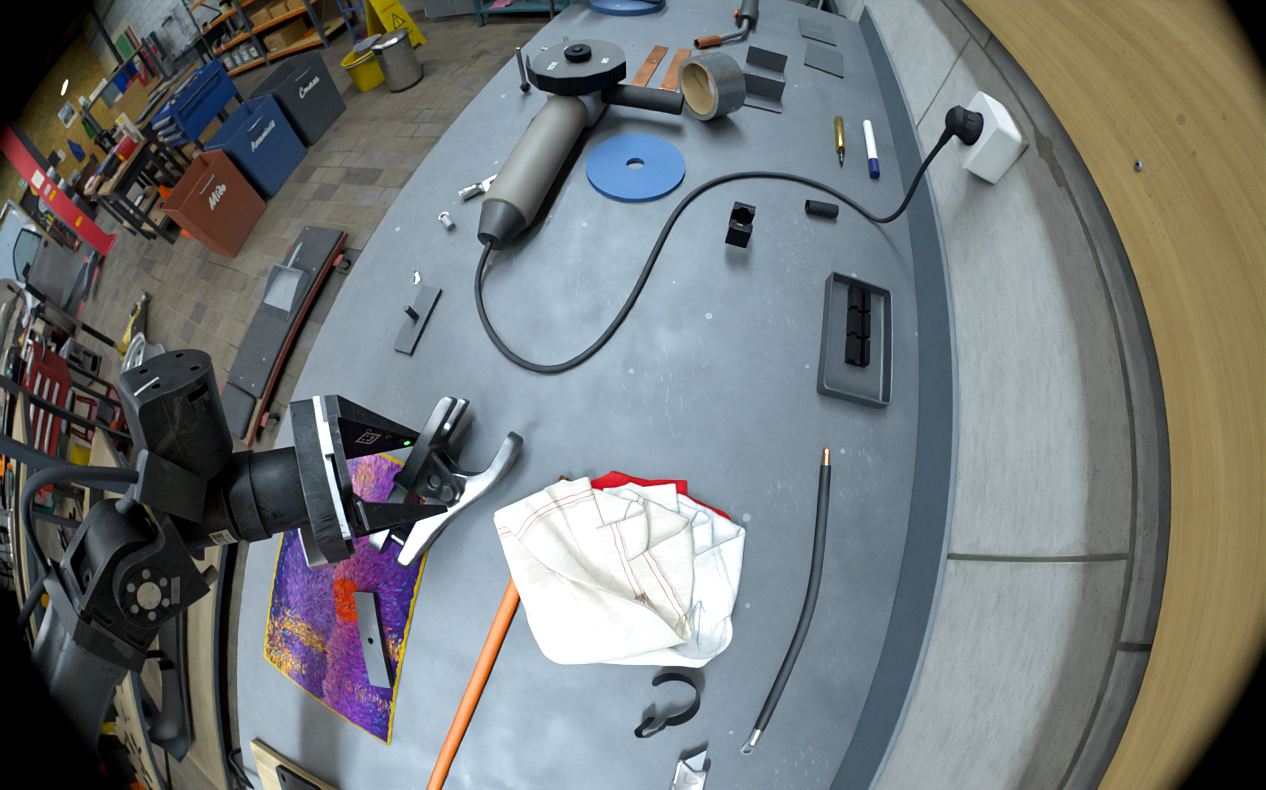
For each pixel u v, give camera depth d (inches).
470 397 14.53
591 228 17.39
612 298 16.15
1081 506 5.95
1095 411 6.25
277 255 57.93
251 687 8.78
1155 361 4.38
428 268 16.53
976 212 13.04
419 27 91.41
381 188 63.12
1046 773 2.56
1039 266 9.18
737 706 10.79
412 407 14.29
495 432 14.11
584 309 15.95
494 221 15.06
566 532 12.25
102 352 47.92
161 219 54.86
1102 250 6.34
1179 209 2.86
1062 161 7.71
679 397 14.79
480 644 11.34
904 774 6.86
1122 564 4.00
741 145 19.80
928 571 10.89
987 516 9.50
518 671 11.08
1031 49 6.94
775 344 15.66
